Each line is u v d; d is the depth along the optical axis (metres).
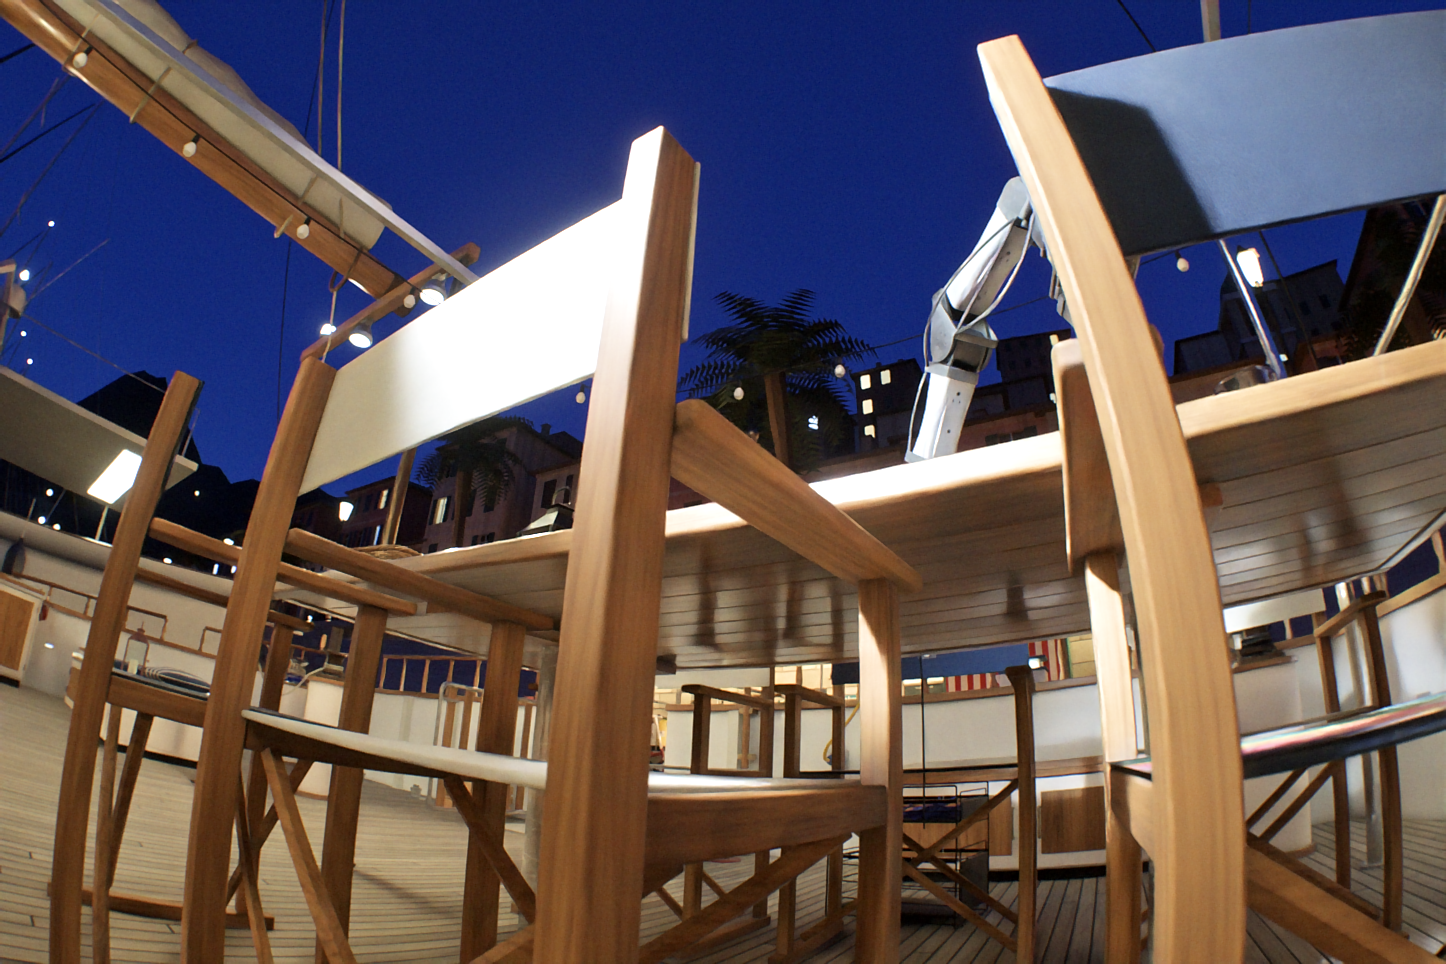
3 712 2.163
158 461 0.692
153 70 2.051
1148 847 0.212
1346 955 0.134
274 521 0.626
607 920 0.234
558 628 1.278
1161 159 0.299
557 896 0.233
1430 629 1.314
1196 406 0.475
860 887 0.478
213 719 0.515
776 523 0.478
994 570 0.815
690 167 0.447
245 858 0.776
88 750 0.527
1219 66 0.298
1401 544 0.739
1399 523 0.652
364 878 1.564
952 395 0.989
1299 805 0.823
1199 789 0.162
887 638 0.566
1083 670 7.448
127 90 1.959
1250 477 0.539
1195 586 0.190
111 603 0.603
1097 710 2.461
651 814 0.276
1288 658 1.626
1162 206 0.290
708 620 1.123
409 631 1.508
